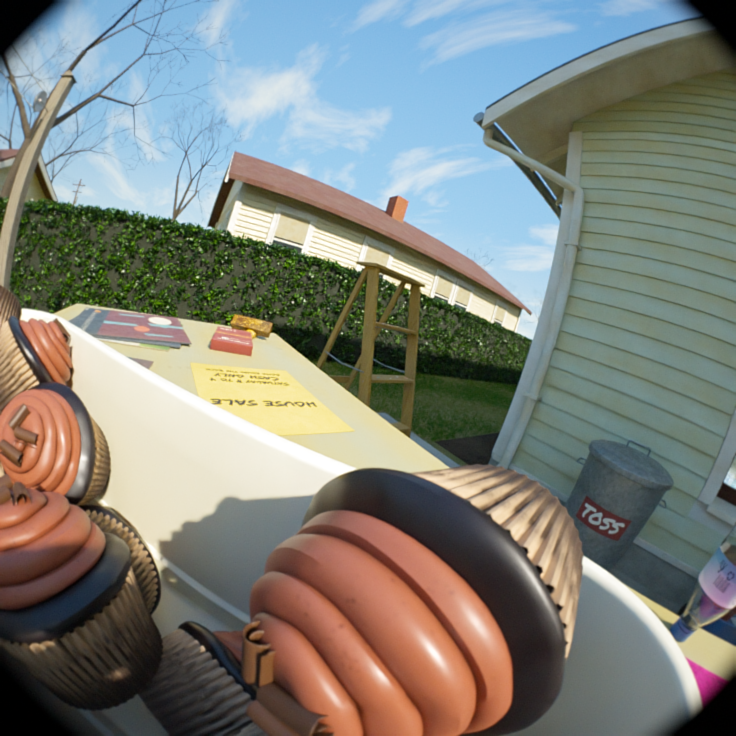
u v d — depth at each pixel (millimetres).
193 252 2874
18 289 1622
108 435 119
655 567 836
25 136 1489
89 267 2185
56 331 105
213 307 3188
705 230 803
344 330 4276
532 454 1663
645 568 884
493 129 1666
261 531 96
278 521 94
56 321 109
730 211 630
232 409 393
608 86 987
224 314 3315
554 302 1643
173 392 107
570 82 1094
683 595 612
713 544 595
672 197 949
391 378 1715
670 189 945
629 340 1248
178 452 105
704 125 579
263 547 97
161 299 2820
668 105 752
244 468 98
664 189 979
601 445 1026
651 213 1086
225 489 99
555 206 2427
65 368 109
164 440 107
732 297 708
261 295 3509
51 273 1890
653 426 1078
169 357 503
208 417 102
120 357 118
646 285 1160
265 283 3489
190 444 103
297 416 441
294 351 881
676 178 890
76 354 125
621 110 1075
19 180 598
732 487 645
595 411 1381
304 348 4070
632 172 1138
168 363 473
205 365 527
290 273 3615
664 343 1074
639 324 1200
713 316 822
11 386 72
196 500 104
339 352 4408
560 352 1606
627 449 959
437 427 2823
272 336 1018
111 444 118
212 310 3216
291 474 94
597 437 1345
